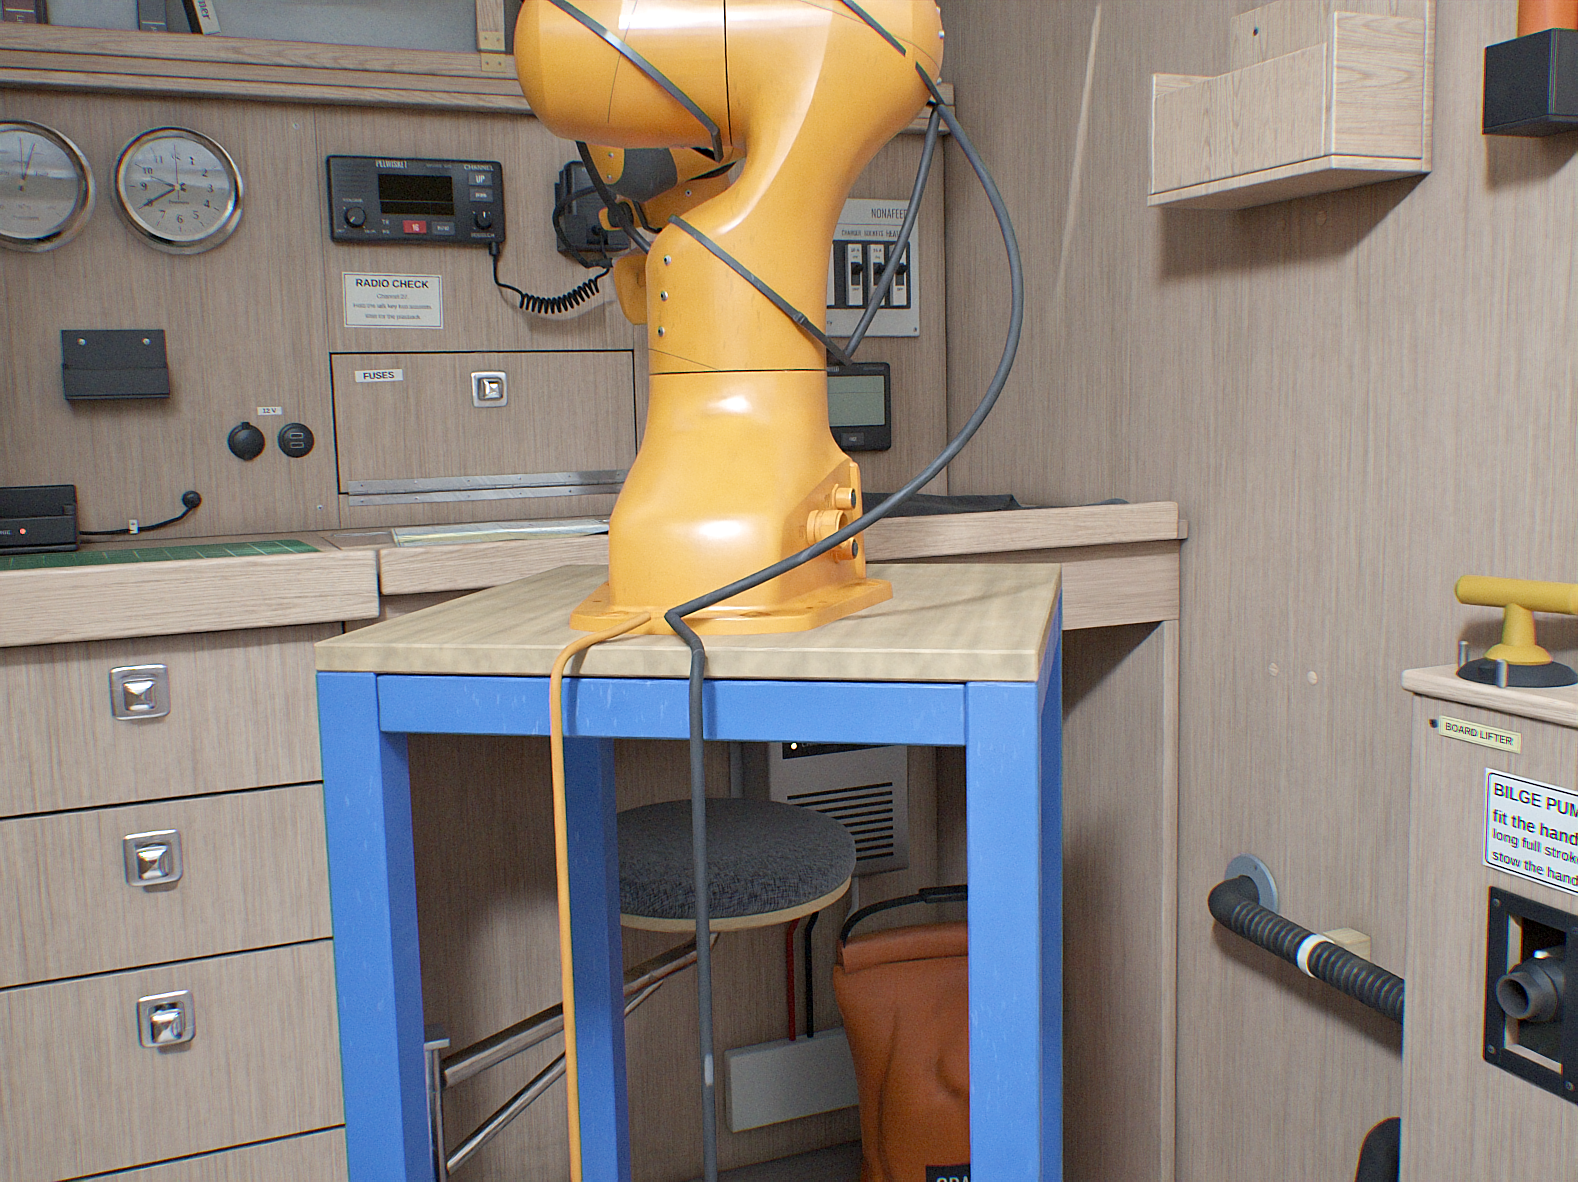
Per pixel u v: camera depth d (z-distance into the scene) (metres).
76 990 1.133
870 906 1.669
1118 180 1.540
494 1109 1.771
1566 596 1.030
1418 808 1.117
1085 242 1.601
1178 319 1.467
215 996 1.173
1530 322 1.097
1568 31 1.005
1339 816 1.313
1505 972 1.051
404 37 1.837
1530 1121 1.043
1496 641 1.145
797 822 1.587
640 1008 1.830
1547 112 1.007
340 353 1.630
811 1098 1.909
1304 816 1.354
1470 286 1.144
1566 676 1.044
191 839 1.154
